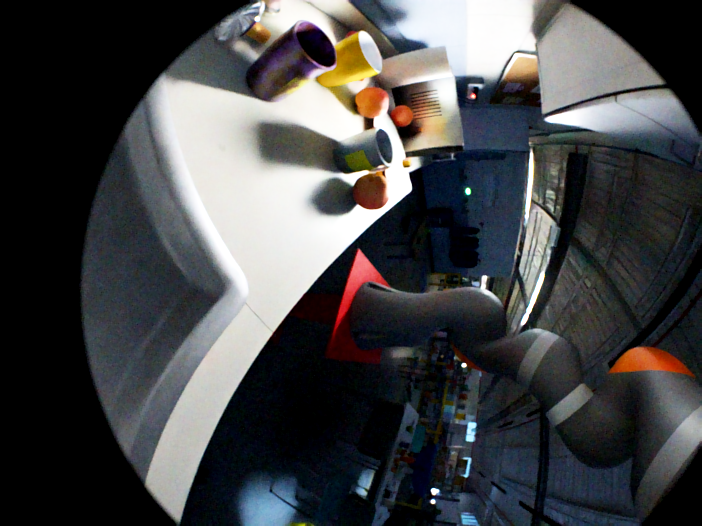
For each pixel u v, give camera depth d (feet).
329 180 0.865
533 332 1.015
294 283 0.735
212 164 0.281
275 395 2.961
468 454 35.069
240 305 0.477
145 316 0.272
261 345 0.561
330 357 1.358
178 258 0.449
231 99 0.217
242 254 0.477
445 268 19.121
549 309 18.056
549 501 5.480
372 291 1.743
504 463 19.247
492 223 14.286
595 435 0.399
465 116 3.589
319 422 4.166
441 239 16.861
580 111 0.596
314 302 2.094
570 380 0.673
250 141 0.379
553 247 10.454
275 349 3.141
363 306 1.635
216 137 0.249
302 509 2.405
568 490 5.020
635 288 5.434
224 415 1.719
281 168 0.559
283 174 0.578
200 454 0.188
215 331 0.377
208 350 0.344
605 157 5.837
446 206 14.456
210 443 1.231
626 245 5.966
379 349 2.257
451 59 1.134
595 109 0.450
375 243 7.384
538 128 5.352
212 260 0.364
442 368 16.351
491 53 0.879
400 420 3.183
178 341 0.268
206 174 0.274
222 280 0.407
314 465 3.538
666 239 2.865
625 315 4.631
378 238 7.606
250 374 2.474
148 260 0.285
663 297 3.322
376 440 2.824
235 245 0.445
